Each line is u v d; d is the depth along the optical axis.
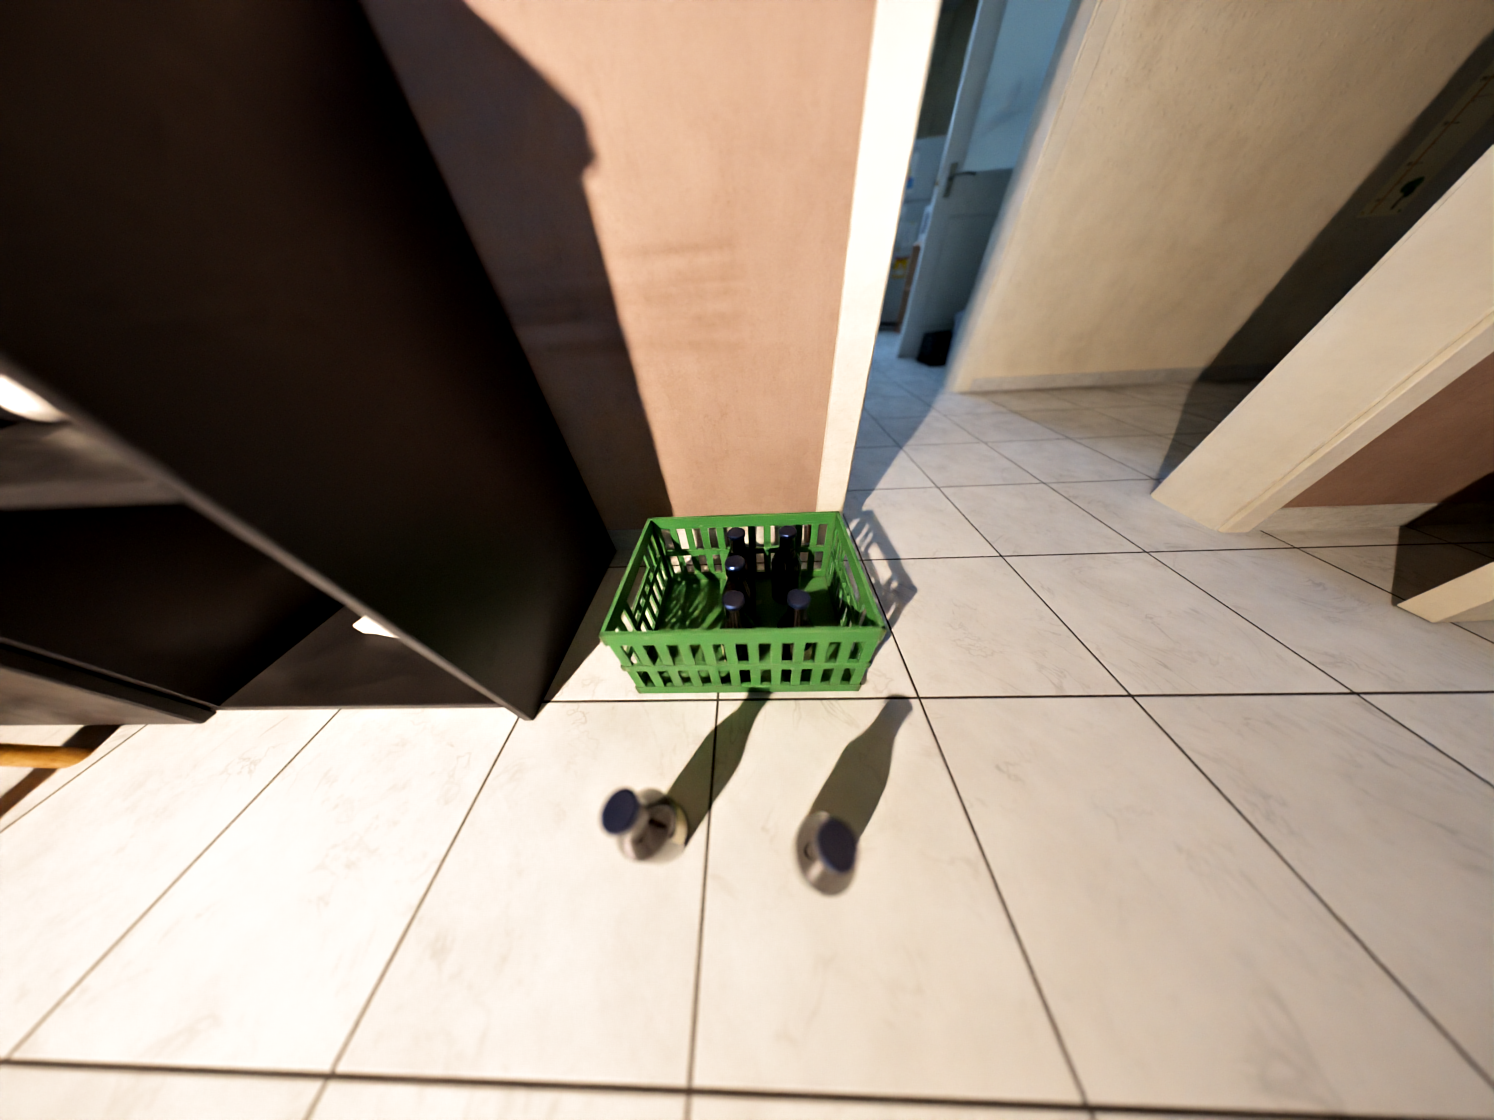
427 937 0.336
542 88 0.347
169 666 0.437
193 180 0.211
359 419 0.295
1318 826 0.367
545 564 0.544
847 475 0.658
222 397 0.219
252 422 0.232
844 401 0.557
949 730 0.462
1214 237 1.314
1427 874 0.335
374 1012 0.302
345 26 0.296
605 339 0.508
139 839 0.412
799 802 0.407
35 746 0.463
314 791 0.444
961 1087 0.260
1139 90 1.073
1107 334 1.549
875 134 0.358
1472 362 0.507
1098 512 0.844
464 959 0.324
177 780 0.463
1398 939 0.305
